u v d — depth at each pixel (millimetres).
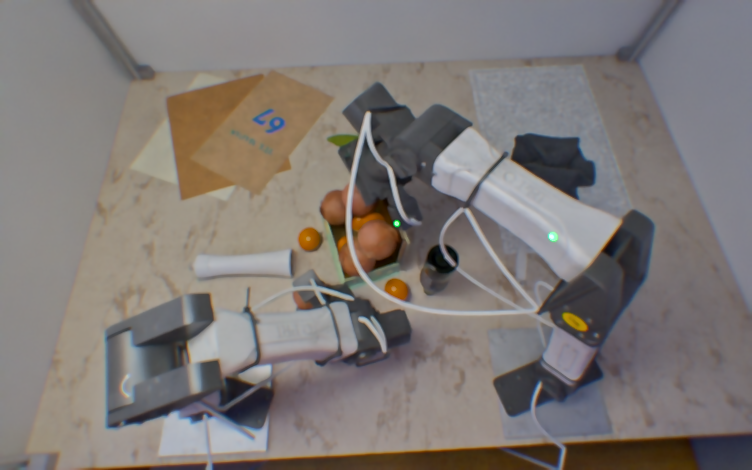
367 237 684
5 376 658
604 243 357
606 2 937
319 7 914
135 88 1039
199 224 873
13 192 688
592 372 723
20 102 710
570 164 919
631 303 796
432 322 781
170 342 385
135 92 1033
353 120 494
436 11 938
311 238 806
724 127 826
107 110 948
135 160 942
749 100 770
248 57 1035
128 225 872
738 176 800
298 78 1052
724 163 830
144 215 883
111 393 351
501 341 756
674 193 902
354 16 939
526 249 841
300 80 1049
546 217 375
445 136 431
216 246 851
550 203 379
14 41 703
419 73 1058
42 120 756
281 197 901
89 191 875
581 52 1073
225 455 687
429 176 444
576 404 709
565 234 365
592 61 1075
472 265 831
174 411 371
